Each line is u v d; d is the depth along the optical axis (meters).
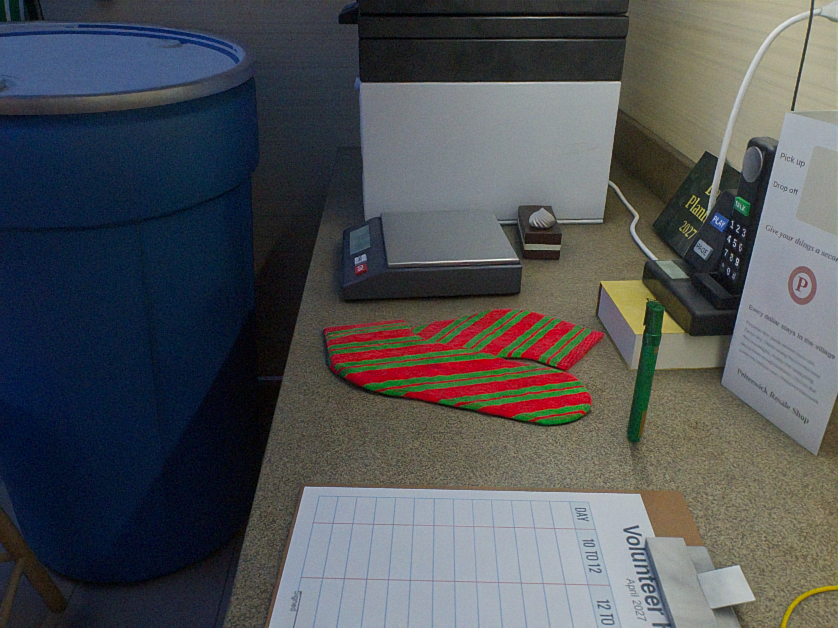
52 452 1.248
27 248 1.021
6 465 1.331
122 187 1.005
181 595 1.431
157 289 1.148
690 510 0.575
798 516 0.569
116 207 1.014
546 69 1.043
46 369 1.152
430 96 1.054
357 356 0.764
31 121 0.930
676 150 1.228
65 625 1.367
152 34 1.392
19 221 0.982
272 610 0.484
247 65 1.143
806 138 0.595
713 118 1.099
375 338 0.798
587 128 1.086
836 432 0.668
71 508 1.318
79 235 1.027
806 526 0.560
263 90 1.540
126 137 0.977
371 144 1.084
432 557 0.526
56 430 1.219
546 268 1.002
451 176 1.113
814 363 0.622
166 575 1.476
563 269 0.999
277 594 0.496
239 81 1.112
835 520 0.566
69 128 0.939
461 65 1.036
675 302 0.760
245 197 1.290
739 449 0.645
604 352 0.797
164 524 1.382
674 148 1.240
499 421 0.681
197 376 1.284
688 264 0.826
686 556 0.514
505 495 0.585
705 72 1.125
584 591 0.499
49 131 0.931
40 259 1.032
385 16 1.002
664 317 0.773
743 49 1.003
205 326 1.257
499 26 1.013
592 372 0.760
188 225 1.147
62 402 1.188
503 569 0.516
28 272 1.042
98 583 1.457
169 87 0.995
